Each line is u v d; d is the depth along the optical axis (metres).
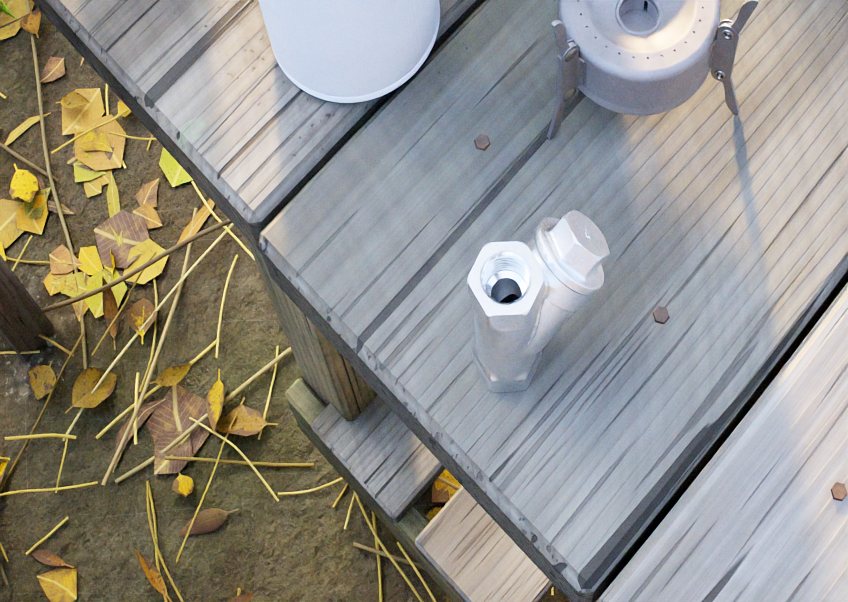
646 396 0.493
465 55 0.554
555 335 0.505
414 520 1.079
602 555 0.473
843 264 0.506
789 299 0.501
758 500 0.474
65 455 1.387
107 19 0.579
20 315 1.374
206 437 1.377
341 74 0.528
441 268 0.519
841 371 0.489
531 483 0.485
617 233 0.518
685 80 0.496
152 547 1.342
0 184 1.518
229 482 1.360
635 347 0.500
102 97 1.547
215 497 1.356
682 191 0.522
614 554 0.474
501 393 0.499
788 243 0.510
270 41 0.549
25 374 1.425
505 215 0.525
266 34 0.567
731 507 0.474
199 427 1.382
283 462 1.363
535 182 0.529
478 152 0.536
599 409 0.493
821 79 0.535
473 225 0.525
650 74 0.488
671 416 0.489
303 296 0.525
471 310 0.512
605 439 0.488
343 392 1.035
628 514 0.477
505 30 0.556
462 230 0.524
